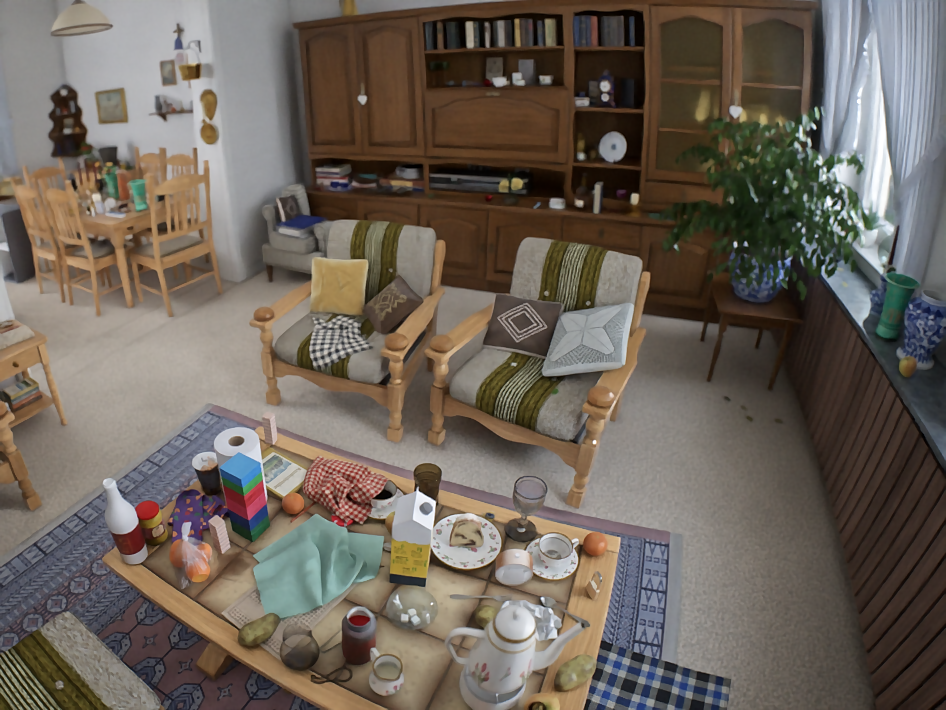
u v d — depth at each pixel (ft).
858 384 4.271
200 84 13.603
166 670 4.325
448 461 7.200
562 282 7.371
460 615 3.174
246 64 14.249
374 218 13.905
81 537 6.201
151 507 4.116
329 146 14.705
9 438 6.368
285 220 14.093
